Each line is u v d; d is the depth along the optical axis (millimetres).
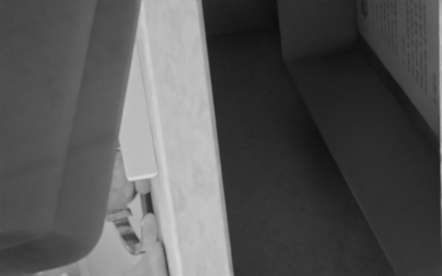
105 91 54
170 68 321
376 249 577
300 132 703
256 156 678
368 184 570
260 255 579
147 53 318
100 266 959
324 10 716
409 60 604
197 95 326
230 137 703
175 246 348
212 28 861
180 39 317
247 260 575
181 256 349
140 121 379
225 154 683
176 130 330
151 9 311
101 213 52
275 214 615
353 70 695
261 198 632
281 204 624
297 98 749
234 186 646
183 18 315
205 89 326
